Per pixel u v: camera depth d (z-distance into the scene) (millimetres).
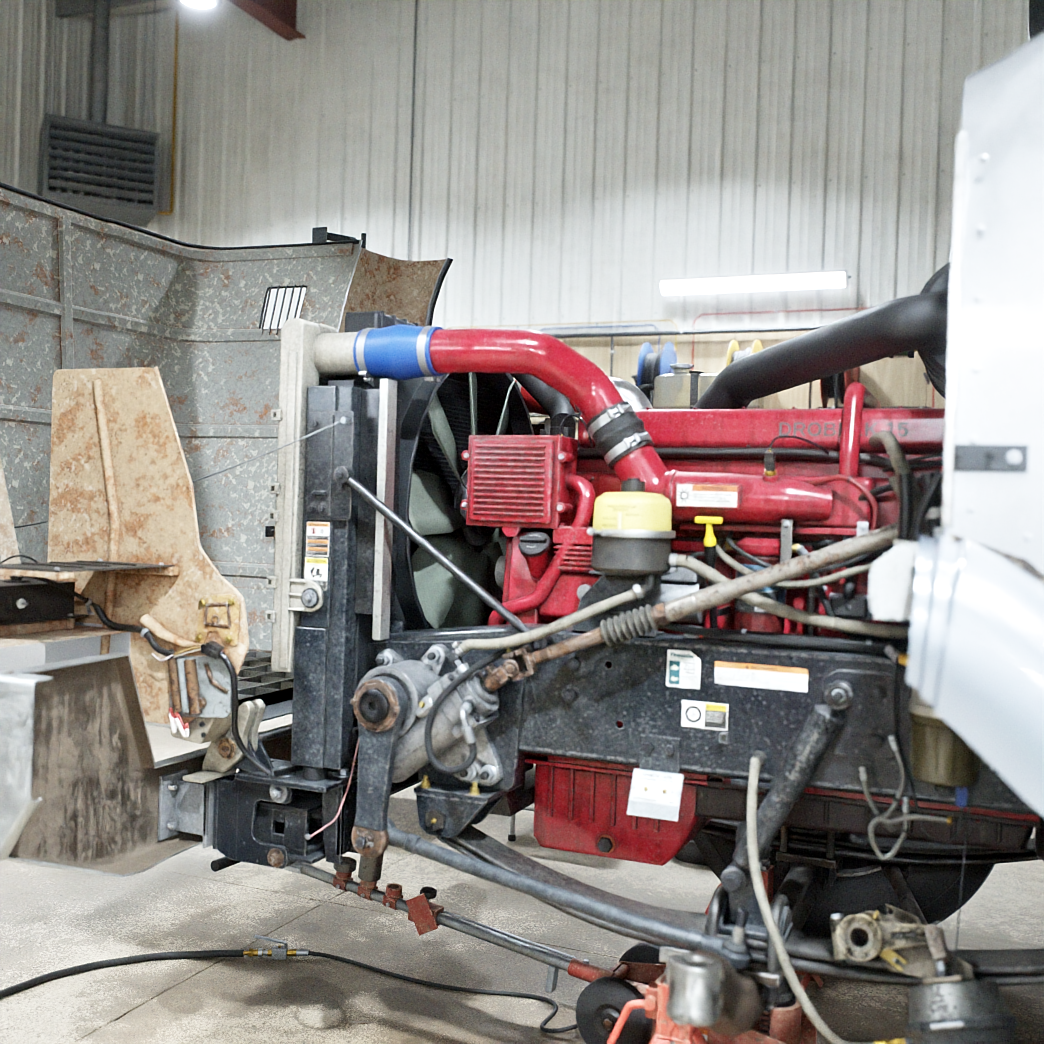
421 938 3585
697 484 2494
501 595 2928
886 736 2272
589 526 2775
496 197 8277
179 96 9380
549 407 3312
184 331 4430
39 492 3803
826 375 2772
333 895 3951
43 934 3518
